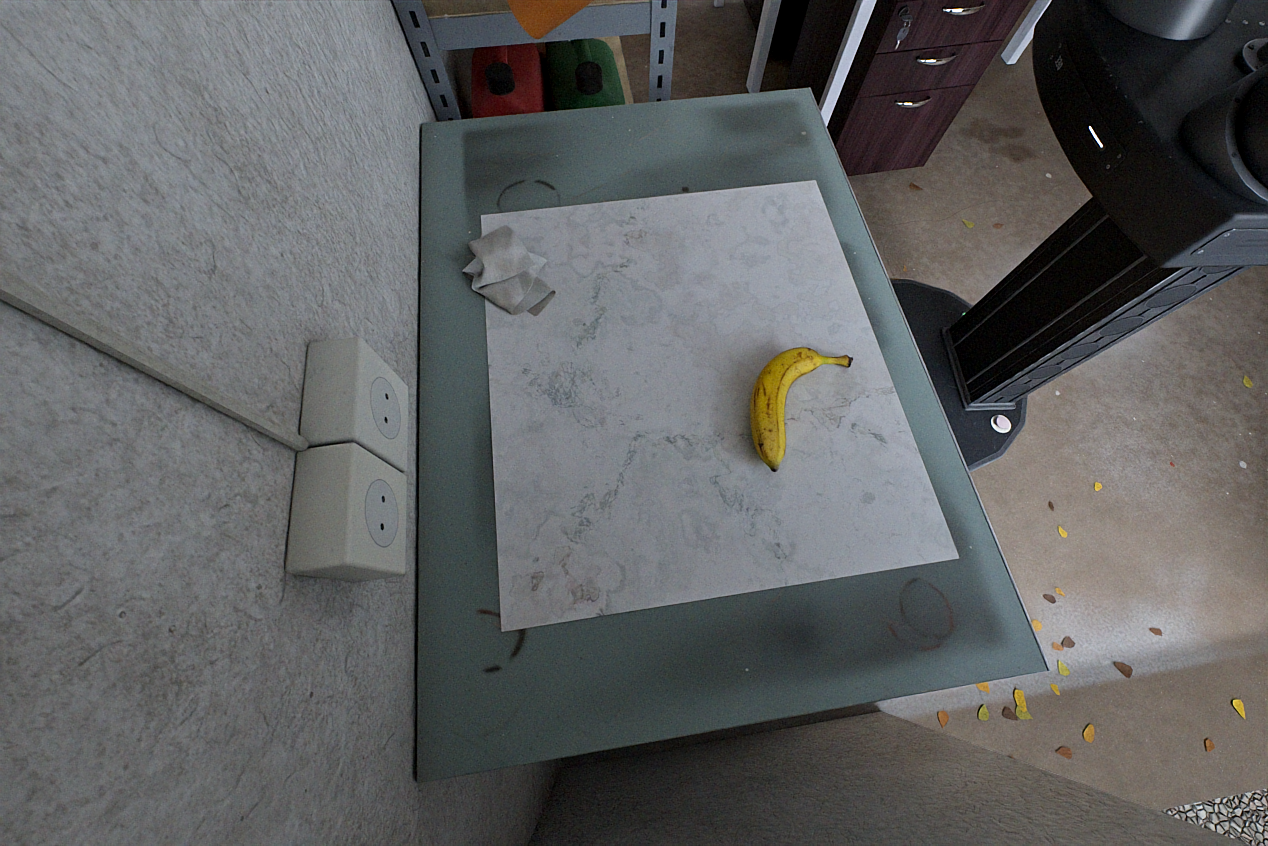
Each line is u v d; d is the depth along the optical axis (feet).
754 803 2.541
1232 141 1.606
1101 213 2.842
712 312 1.957
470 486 1.691
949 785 2.381
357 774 1.134
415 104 2.323
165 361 0.744
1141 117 1.774
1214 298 5.437
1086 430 4.839
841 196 2.195
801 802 2.461
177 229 0.838
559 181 2.207
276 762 0.894
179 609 0.743
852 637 1.531
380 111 1.859
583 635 1.523
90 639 0.616
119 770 0.628
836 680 1.486
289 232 1.163
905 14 4.127
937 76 4.776
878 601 1.571
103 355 0.682
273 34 1.211
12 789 0.521
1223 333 5.271
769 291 1.998
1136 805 1.932
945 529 1.653
